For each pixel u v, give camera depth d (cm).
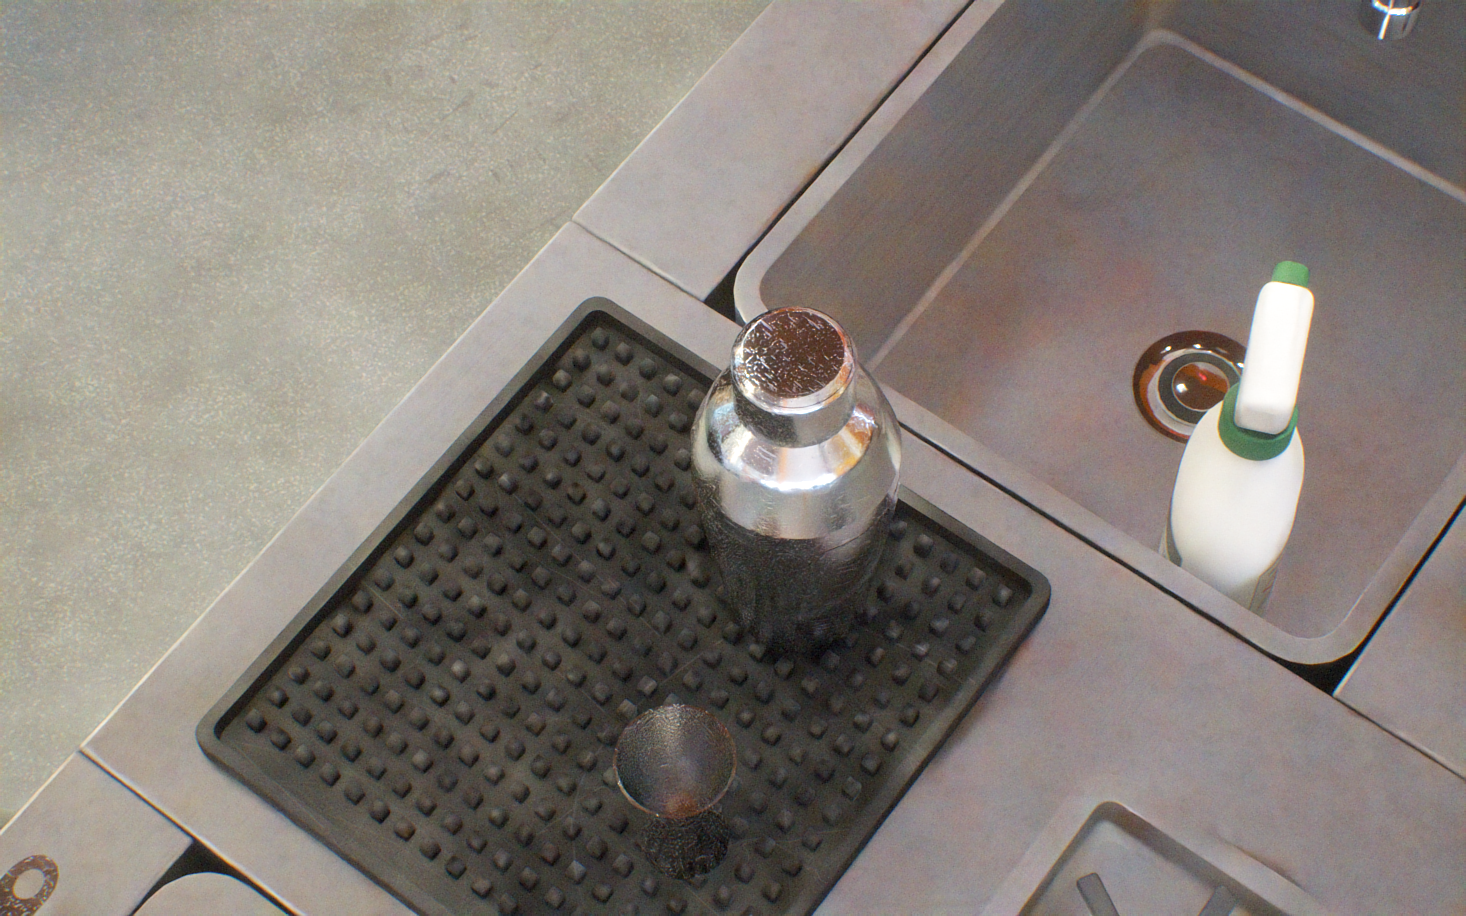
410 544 119.5
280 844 113.1
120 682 218.1
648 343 123.5
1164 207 151.5
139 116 245.5
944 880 111.5
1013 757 114.0
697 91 131.4
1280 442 119.8
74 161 243.3
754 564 106.1
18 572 223.2
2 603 221.9
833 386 98.5
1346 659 116.7
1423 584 117.4
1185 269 149.4
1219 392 145.2
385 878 111.0
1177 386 145.5
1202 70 156.0
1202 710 114.8
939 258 147.9
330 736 114.6
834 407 99.0
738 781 112.6
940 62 131.9
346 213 239.7
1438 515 119.1
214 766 114.9
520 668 116.4
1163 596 117.5
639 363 123.6
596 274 126.4
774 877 111.4
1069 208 151.6
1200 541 124.0
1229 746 114.0
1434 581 117.4
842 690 115.4
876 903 111.1
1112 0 148.7
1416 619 116.6
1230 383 145.8
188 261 237.7
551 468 120.2
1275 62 153.3
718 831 110.4
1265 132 153.7
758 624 113.2
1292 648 116.2
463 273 236.2
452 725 115.2
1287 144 153.3
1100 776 110.3
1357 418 144.5
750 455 101.5
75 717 216.7
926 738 113.3
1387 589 117.4
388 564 119.0
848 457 101.5
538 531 118.6
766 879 111.4
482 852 112.3
